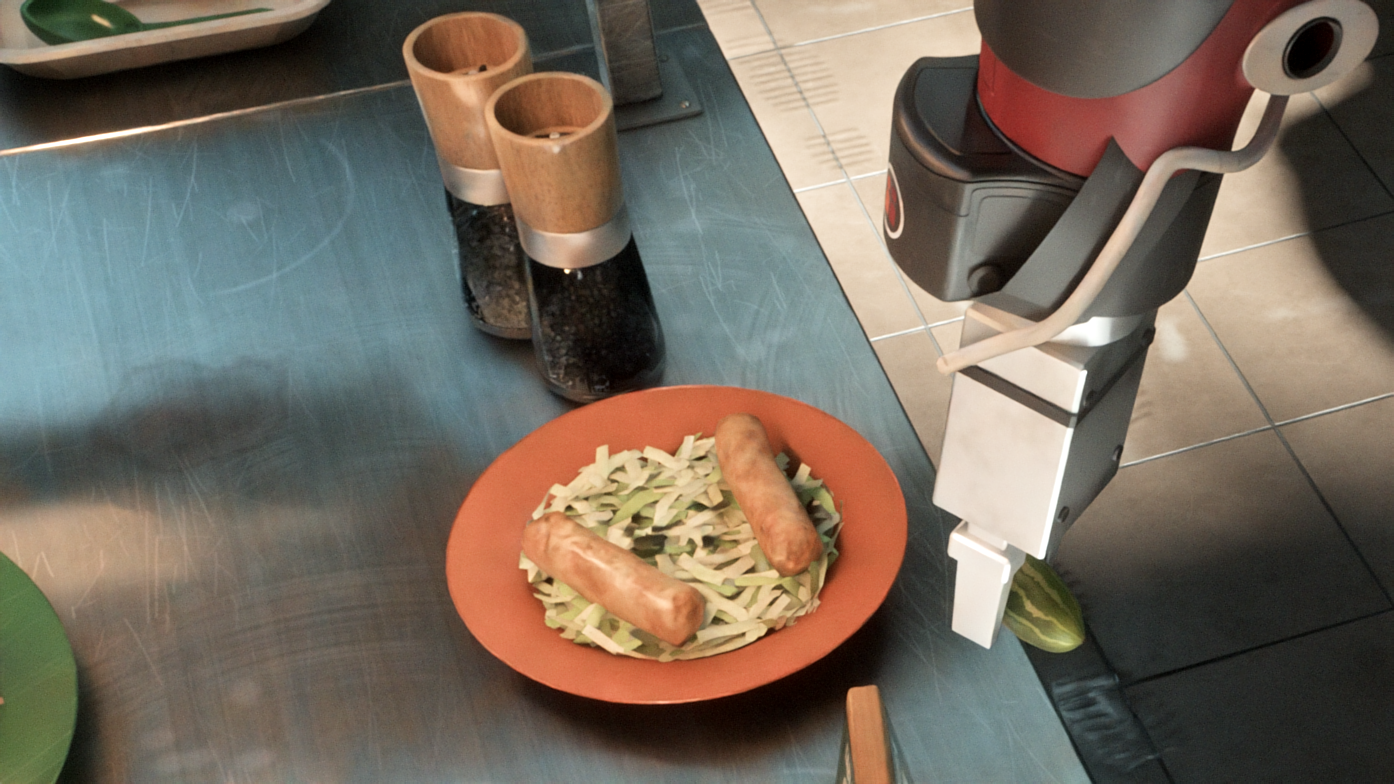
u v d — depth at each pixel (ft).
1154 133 2.252
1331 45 2.319
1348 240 8.927
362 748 3.279
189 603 3.469
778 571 3.394
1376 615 7.600
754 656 3.319
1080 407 2.540
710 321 3.907
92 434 3.716
